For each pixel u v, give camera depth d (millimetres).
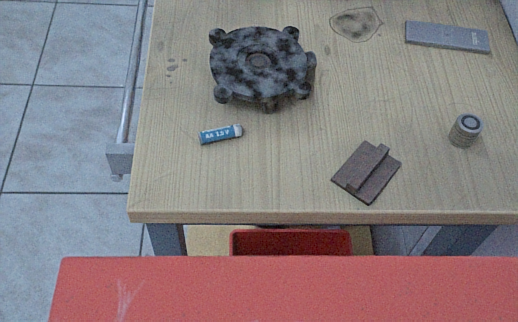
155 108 610
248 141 591
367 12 728
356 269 391
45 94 1643
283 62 606
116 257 386
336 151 590
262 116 613
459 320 374
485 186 575
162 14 702
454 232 646
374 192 556
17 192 1445
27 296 1284
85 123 1589
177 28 688
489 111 637
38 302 1277
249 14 712
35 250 1351
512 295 387
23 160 1502
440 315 375
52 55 1738
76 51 1755
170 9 708
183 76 641
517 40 715
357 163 576
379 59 677
